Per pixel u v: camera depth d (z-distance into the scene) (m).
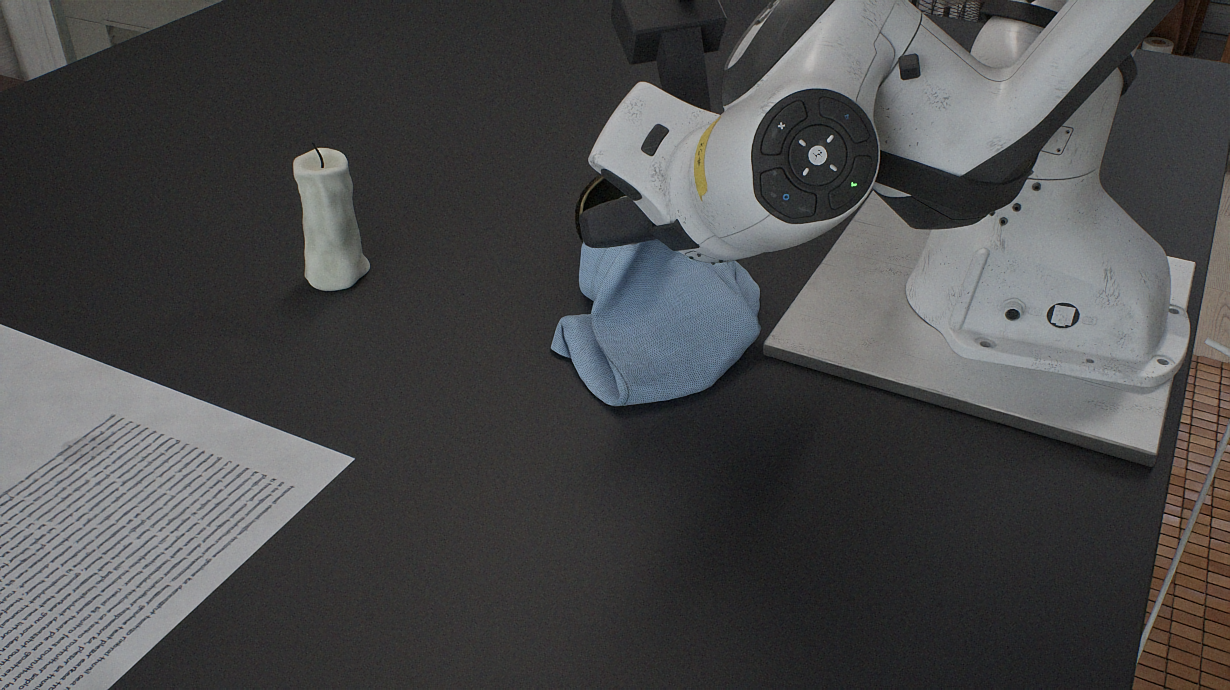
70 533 0.755
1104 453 0.826
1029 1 0.767
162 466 0.809
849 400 0.877
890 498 0.787
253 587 0.717
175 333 0.945
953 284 0.905
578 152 1.226
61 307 0.975
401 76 1.395
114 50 1.460
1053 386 0.870
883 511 0.777
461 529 0.760
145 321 0.959
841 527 0.764
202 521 0.765
